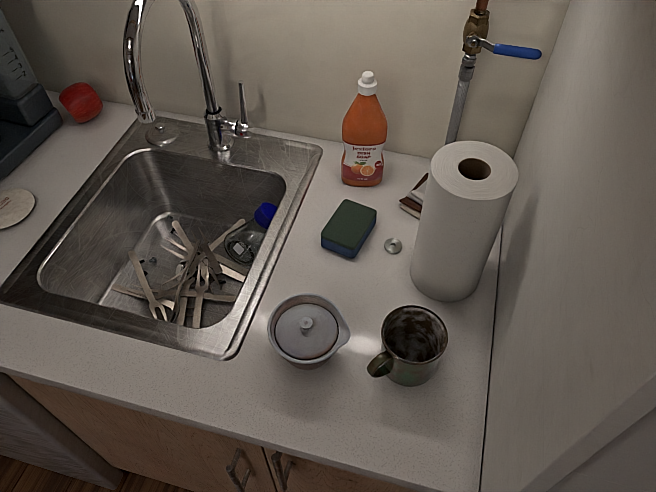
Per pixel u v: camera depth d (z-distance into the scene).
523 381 0.542
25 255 0.859
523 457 0.483
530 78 0.834
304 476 0.917
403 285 0.824
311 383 0.721
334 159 1.010
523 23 0.772
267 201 1.047
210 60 0.975
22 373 0.737
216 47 0.949
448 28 0.808
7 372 0.755
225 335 0.766
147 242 1.099
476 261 0.729
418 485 0.641
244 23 0.896
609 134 0.433
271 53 0.928
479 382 0.722
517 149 0.929
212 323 0.975
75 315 0.786
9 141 0.988
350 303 0.803
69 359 0.744
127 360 0.743
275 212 0.924
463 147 0.685
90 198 0.941
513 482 0.499
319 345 0.692
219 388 0.717
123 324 0.777
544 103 0.760
